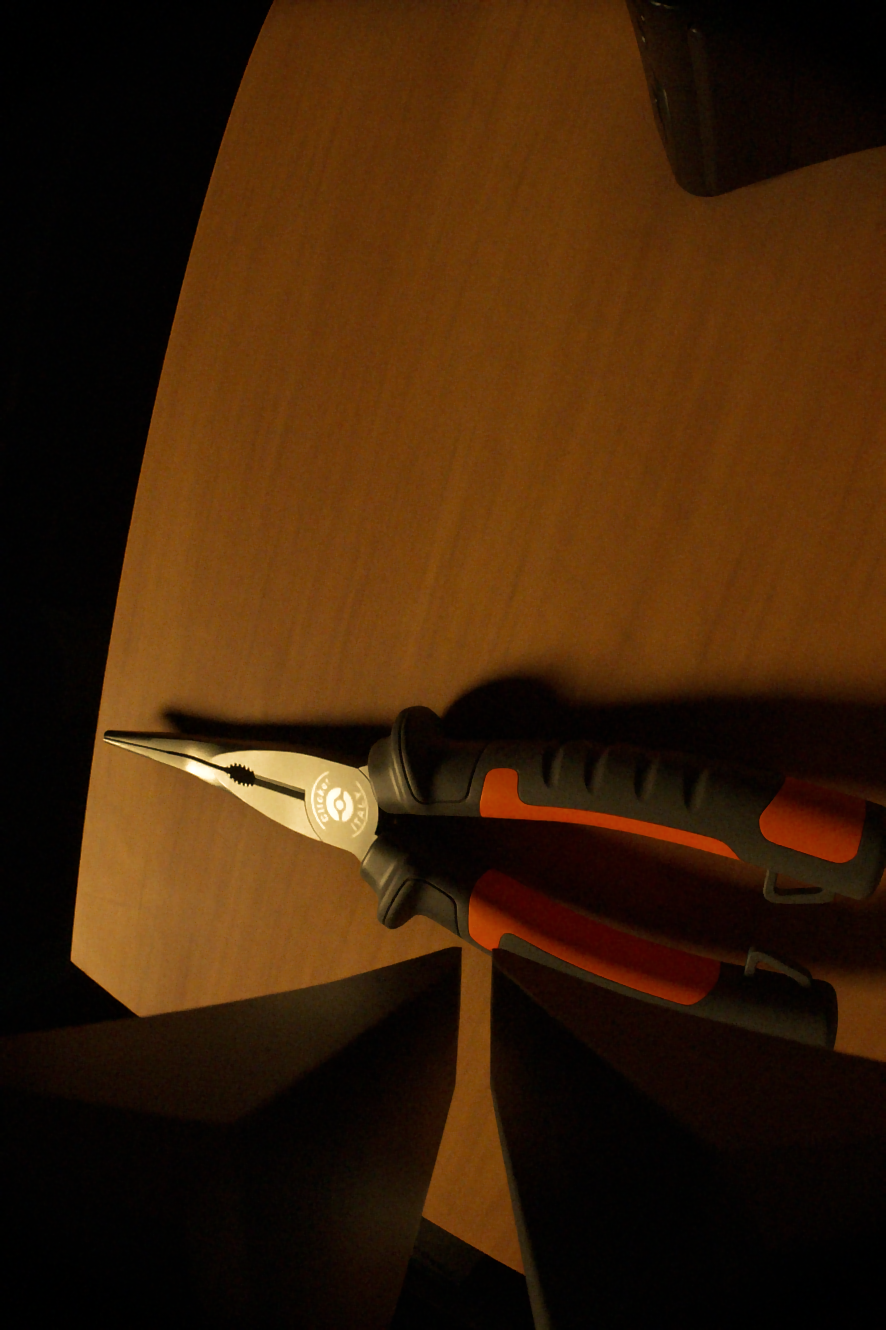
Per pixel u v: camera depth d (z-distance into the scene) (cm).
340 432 18.5
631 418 15.3
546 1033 5.5
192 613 21.5
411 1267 66.7
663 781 13.5
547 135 15.3
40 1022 180.6
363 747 19.3
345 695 19.4
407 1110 5.7
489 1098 18.8
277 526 19.7
